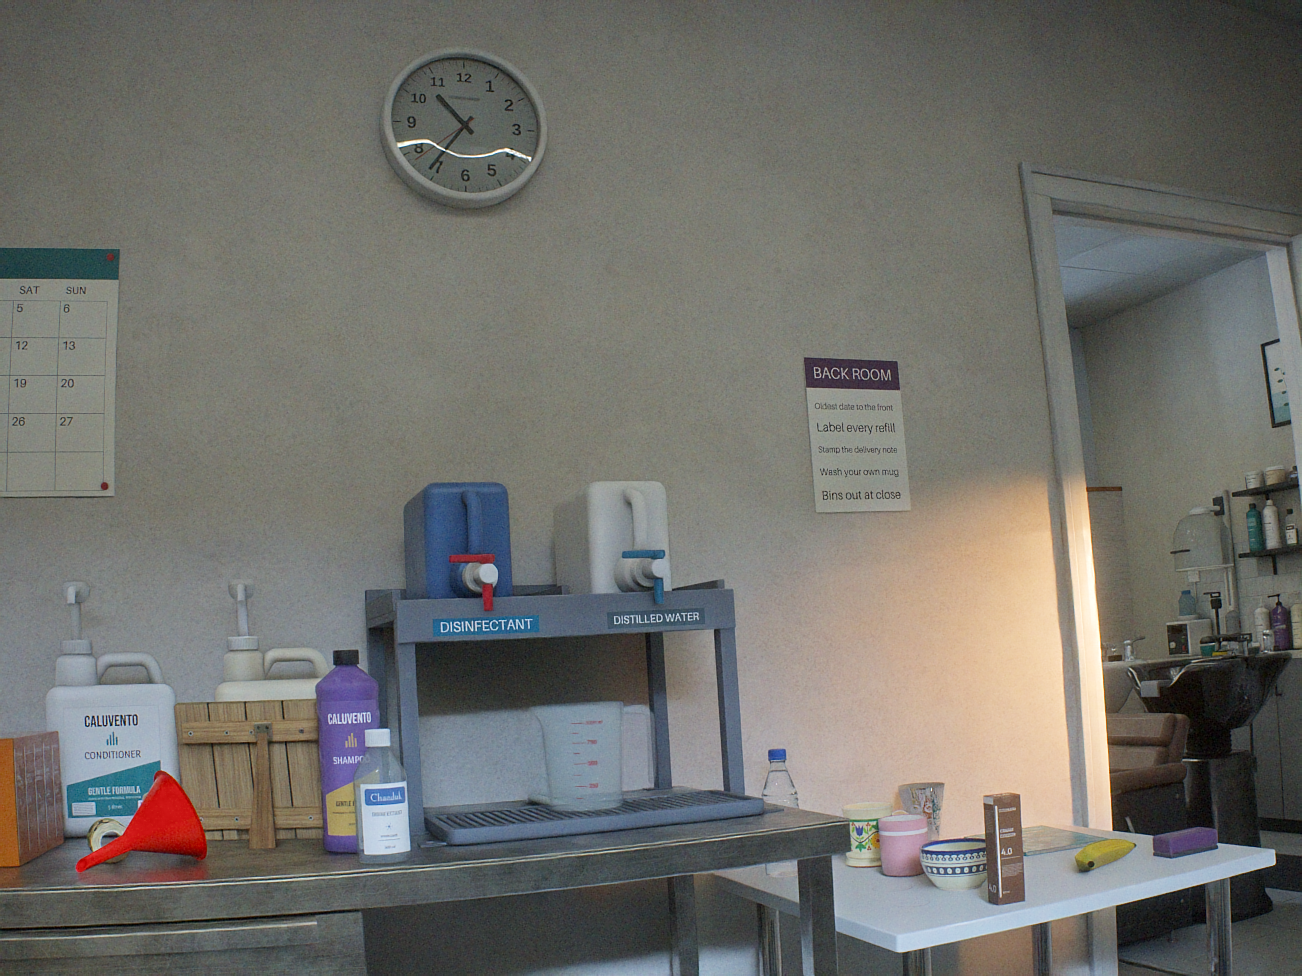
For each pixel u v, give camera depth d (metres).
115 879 1.284
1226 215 2.824
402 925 1.936
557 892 2.034
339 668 1.529
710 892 2.127
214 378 1.968
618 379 2.216
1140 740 4.132
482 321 2.144
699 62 2.379
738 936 2.132
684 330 2.276
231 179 2.025
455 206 2.150
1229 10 2.988
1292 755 5.549
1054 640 2.461
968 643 2.387
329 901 1.332
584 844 1.487
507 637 1.710
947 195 2.539
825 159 2.445
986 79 2.632
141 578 1.880
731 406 2.285
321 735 1.506
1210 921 1.816
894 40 2.559
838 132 2.467
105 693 1.665
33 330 1.870
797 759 2.223
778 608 2.256
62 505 1.852
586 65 2.292
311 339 2.034
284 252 2.039
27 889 1.218
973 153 2.583
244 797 1.607
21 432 1.842
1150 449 7.114
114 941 1.217
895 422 2.400
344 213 2.086
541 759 2.061
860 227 2.448
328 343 2.043
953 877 1.778
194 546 1.917
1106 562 7.236
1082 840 2.065
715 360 2.289
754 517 2.267
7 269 1.868
